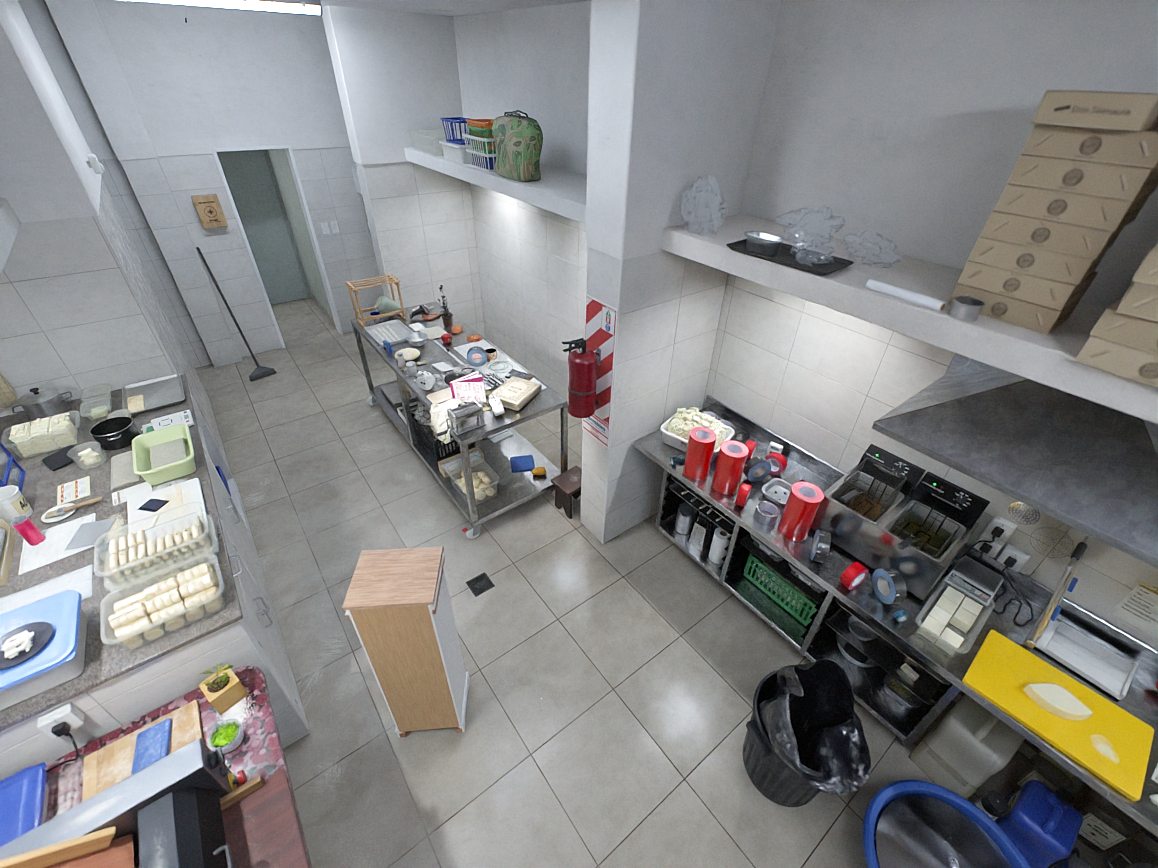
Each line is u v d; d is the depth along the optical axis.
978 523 2.237
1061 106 1.275
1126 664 1.932
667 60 1.981
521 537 3.522
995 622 2.101
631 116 2.005
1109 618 2.002
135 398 3.027
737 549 2.931
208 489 2.439
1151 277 1.193
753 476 2.755
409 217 4.779
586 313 2.710
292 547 3.396
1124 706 1.830
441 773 2.335
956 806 2.099
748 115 2.390
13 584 1.975
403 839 2.133
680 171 2.295
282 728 2.332
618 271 2.392
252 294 5.320
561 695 2.640
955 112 1.847
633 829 2.183
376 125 4.253
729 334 3.039
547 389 3.496
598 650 2.851
